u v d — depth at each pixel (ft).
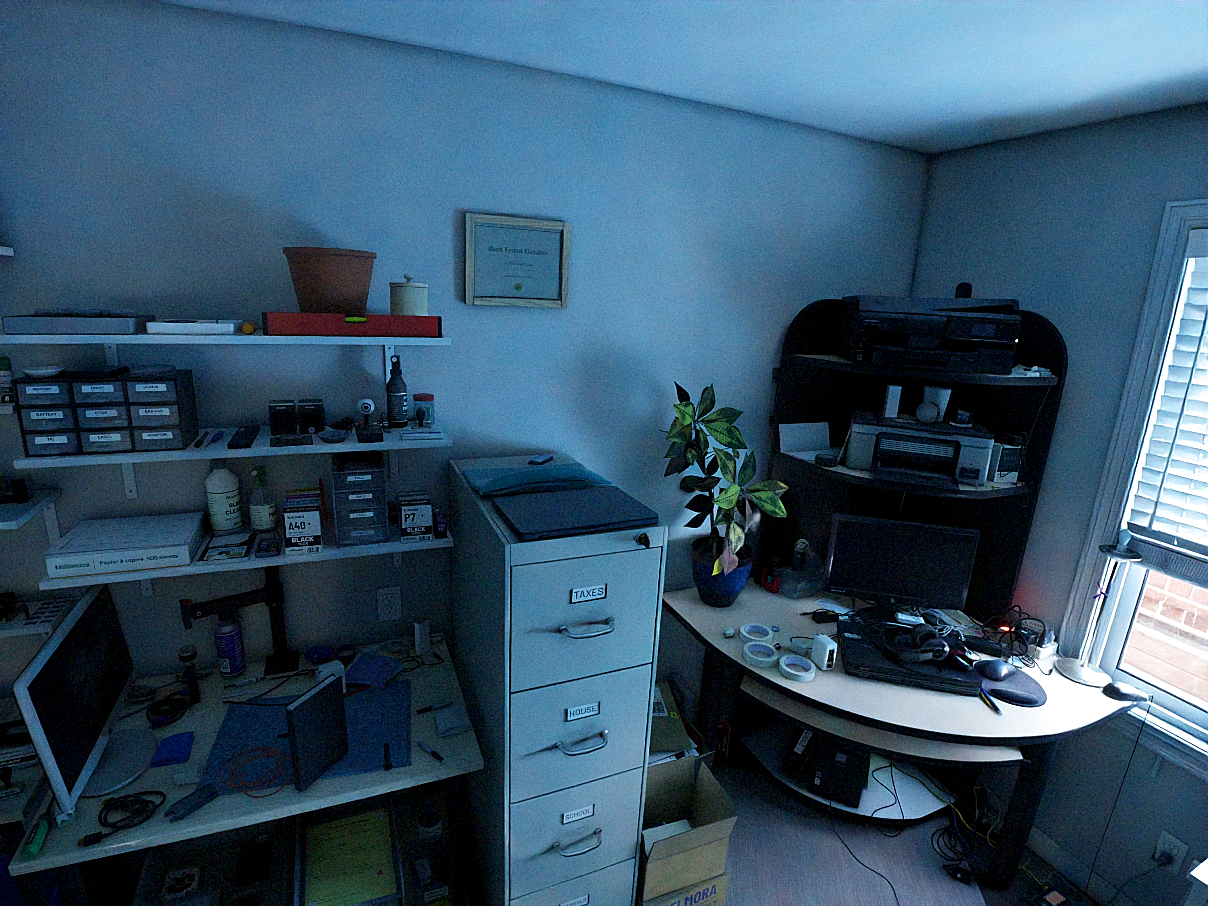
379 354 5.438
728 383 7.047
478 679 5.088
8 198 4.122
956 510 7.142
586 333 6.188
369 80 4.863
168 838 3.730
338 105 4.821
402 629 6.184
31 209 4.193
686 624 6.679
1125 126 5.476
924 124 6.255
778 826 6.891
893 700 5.439
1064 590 6.274
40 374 3.875
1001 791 6.993
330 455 5.483
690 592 7.384
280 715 4.880
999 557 6.670
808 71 5.078
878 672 5.722
